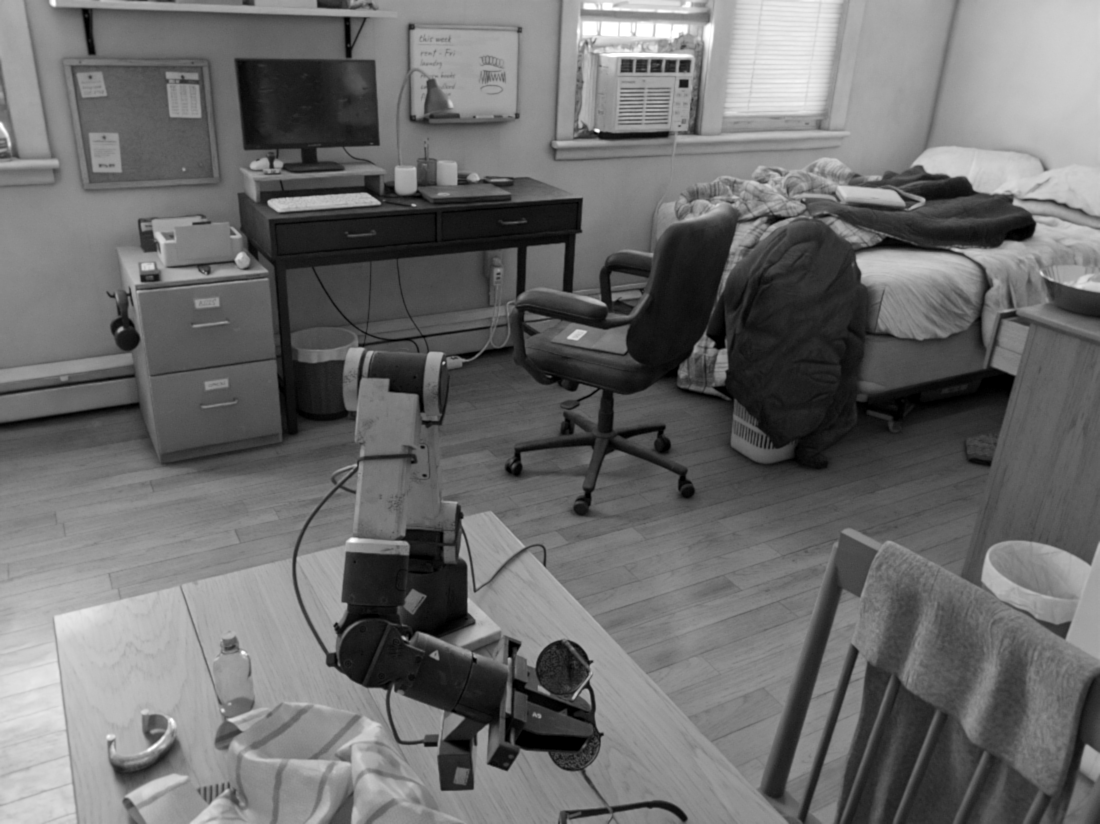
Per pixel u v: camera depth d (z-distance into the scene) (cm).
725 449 336.3
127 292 307.8
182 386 299.0
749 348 295.8
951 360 348.0
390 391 86.4
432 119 358.3
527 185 369.4
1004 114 468.6
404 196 335.3
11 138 303.3
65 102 302.4
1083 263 362.2
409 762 96.6
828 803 188.0
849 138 480.9
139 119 313.8
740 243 358.7
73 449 314.1
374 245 318.6
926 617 108.1
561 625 118.8
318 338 352.5
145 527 271.4
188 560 256.9
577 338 289.4
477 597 123.5
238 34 320.0
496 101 375.3
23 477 295.2
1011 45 459.3
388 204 325.0
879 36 464.3
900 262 329.4
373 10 326.0
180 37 311.6
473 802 92.1
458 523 109.0
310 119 322.5
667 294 256.6
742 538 280.4
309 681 107.1
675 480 312.7
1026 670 99.2
